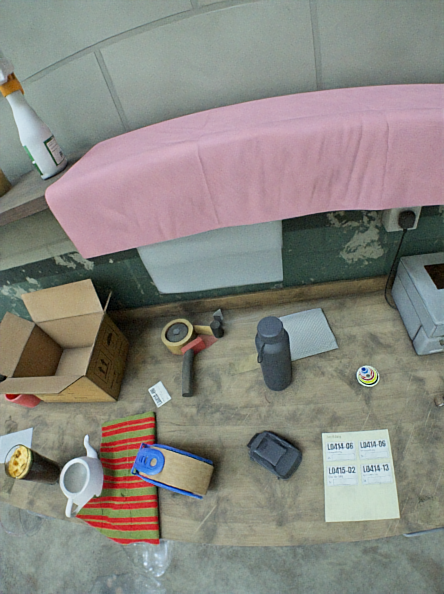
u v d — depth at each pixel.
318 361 0.746
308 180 0.361
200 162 0.350
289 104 0.407
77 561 1.099
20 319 0.835
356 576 0.867
